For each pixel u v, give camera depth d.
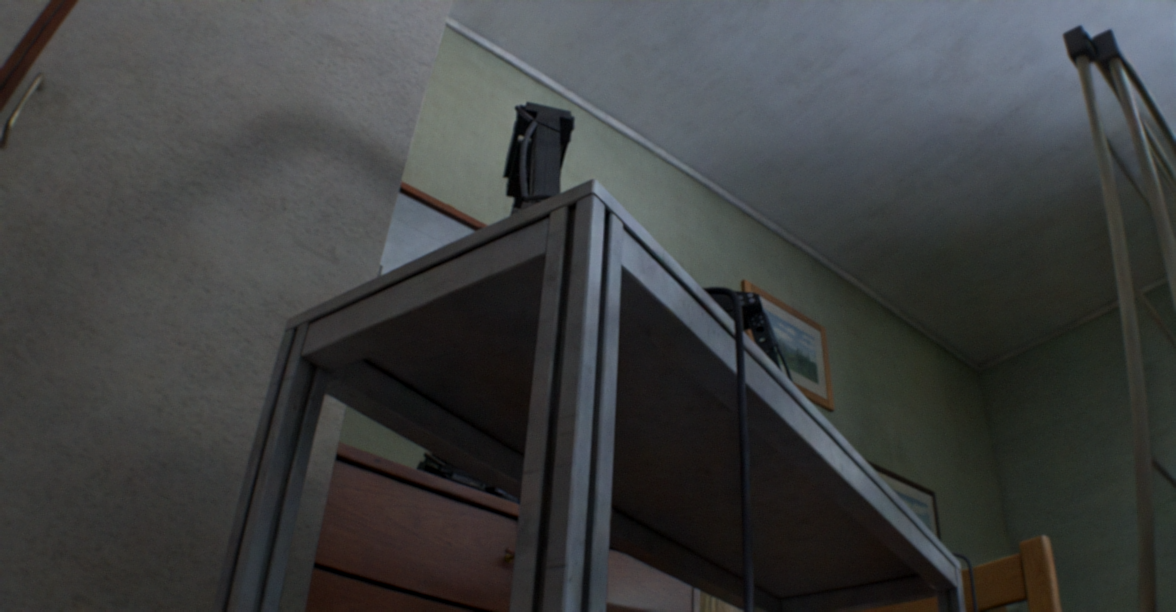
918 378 3.525
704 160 2.978
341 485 1.193
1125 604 2.912
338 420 1.066
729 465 0.975
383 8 1.465
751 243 3.086
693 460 0.968
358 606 1.124
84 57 1.027
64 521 0.786
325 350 0.734
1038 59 2.460
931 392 3.555
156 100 1.081
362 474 1.224
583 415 0.503
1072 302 3.530
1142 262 3.253
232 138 1.141
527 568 0.459
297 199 1.172
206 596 0.855
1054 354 3.687
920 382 3.522
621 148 2.816
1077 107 2.602
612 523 1.088
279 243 1.122
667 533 1.183
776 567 1.302
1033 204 3.024
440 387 0.856
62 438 0.823
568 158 2.608
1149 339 3.292
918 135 2.793
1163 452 3.043
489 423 0.917
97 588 0.779
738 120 2.808
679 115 2.809
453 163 2.275
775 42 2.525
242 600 0.614
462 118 2.377
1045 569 1.442
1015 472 3.617
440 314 0.674
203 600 0.851
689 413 0.871
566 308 0.564
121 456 0.860
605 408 0.526
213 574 0.872
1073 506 3.301
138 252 0.977
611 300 0.574
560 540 0.456
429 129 2.272
